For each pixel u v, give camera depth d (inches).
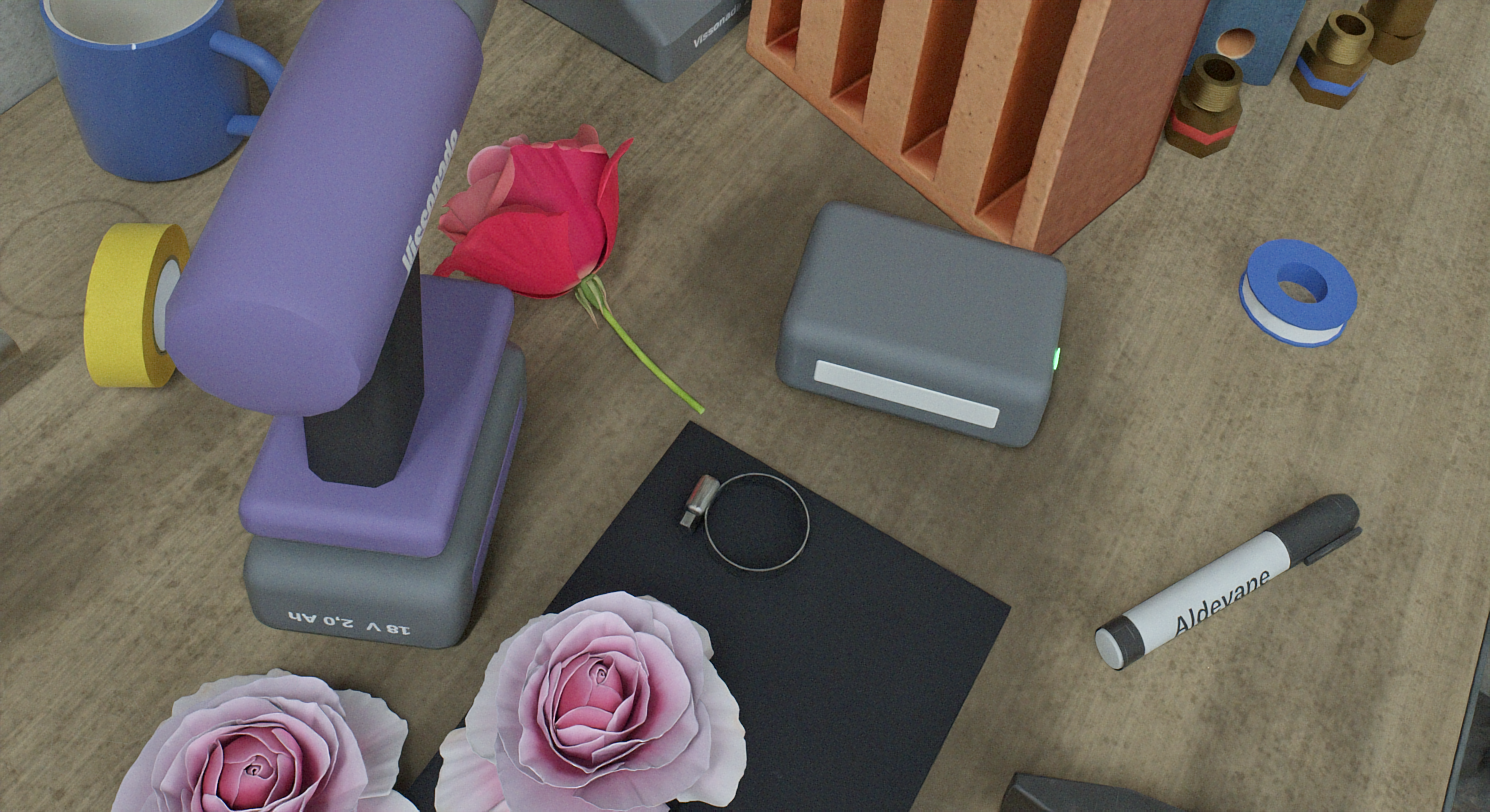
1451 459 27.38
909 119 29.78
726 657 22.90
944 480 25.78
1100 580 24.79
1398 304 29.90
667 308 27.65
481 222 25.24
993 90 27.49
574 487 24.83
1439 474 27.11
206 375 16.56
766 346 27.32
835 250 26.21
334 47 18.52
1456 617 25.10
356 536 20.59
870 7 30.45
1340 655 24.36
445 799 20.89
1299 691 23.83
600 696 20.46
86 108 26.89
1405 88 34.64
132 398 25.03
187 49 26.51
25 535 23.11
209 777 19.31
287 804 19.11
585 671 20.63
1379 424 27.74
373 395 19.81
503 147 26.39
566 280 26.19
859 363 25.03
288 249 16.23
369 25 18.79
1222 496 26.23
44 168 28.23
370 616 21.79
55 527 23.26
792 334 25.09
